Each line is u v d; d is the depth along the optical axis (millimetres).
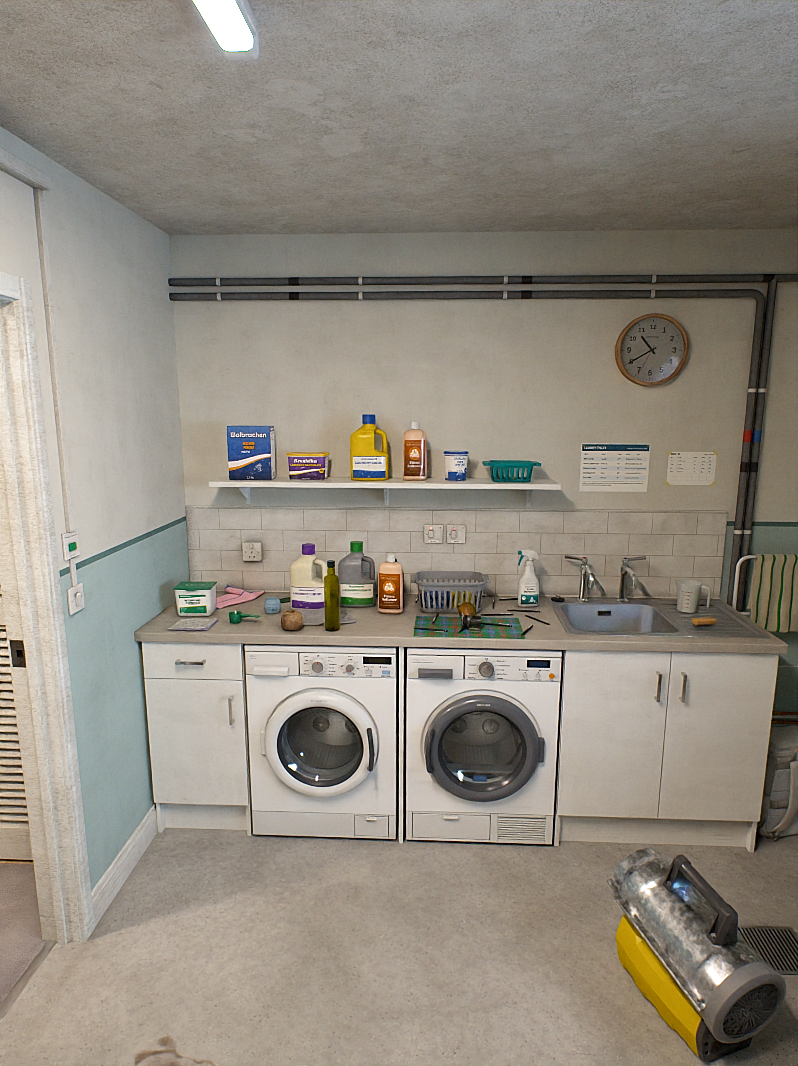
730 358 2883
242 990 2051
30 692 2053
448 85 1548
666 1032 1916
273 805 2738
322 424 3025
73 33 1336
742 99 1615
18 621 2023
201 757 2712
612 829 2743
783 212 2546
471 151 1946
